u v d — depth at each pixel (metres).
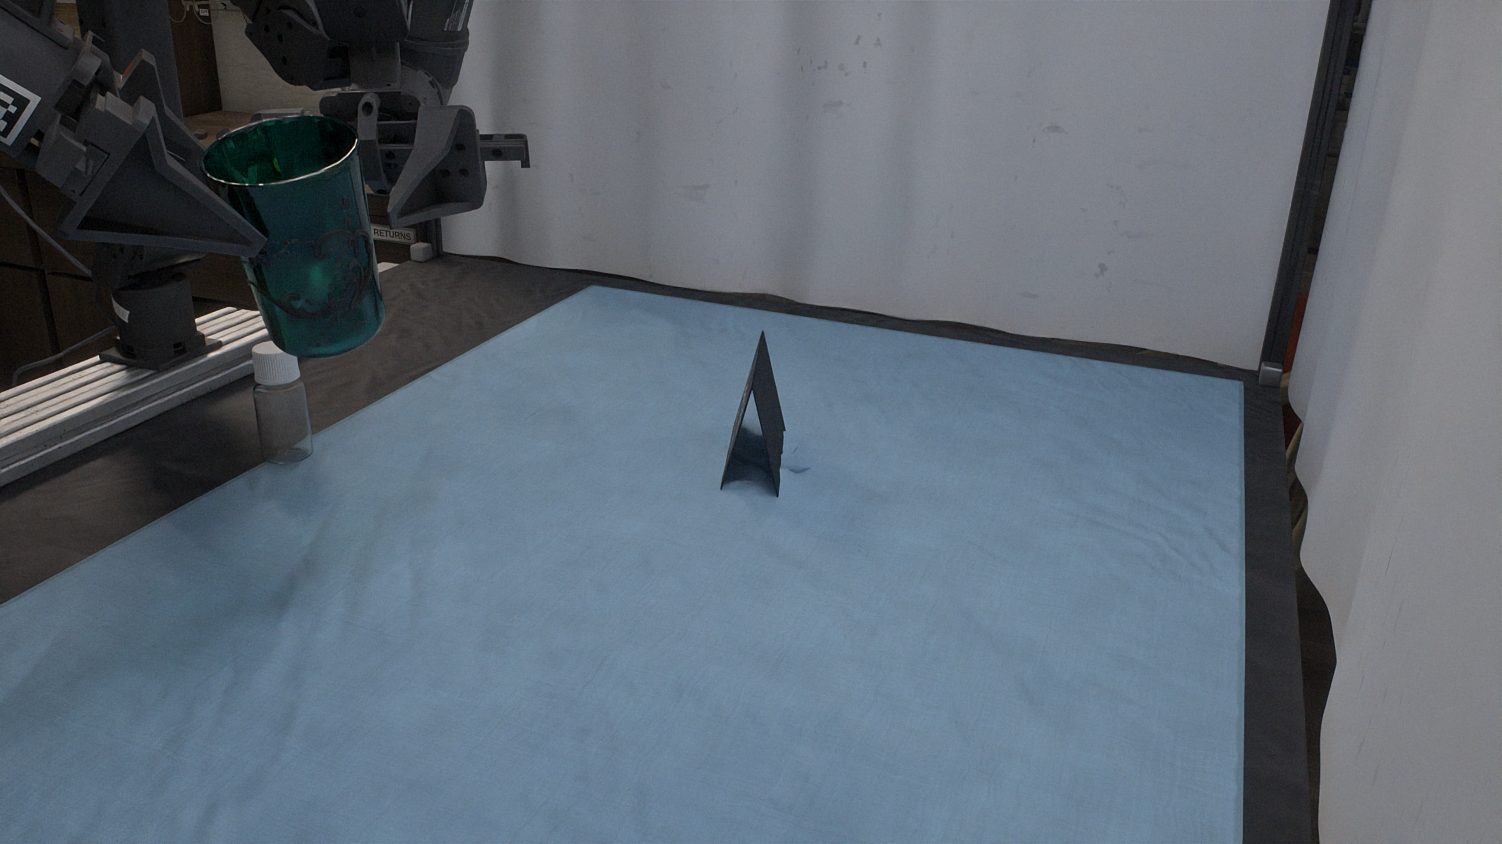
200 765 0.553
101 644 0.642
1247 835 0.529
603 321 1.184
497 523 0.786
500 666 0.636
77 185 0.426
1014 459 0.902
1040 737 0.591
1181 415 0.994
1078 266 1.144
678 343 1.128
